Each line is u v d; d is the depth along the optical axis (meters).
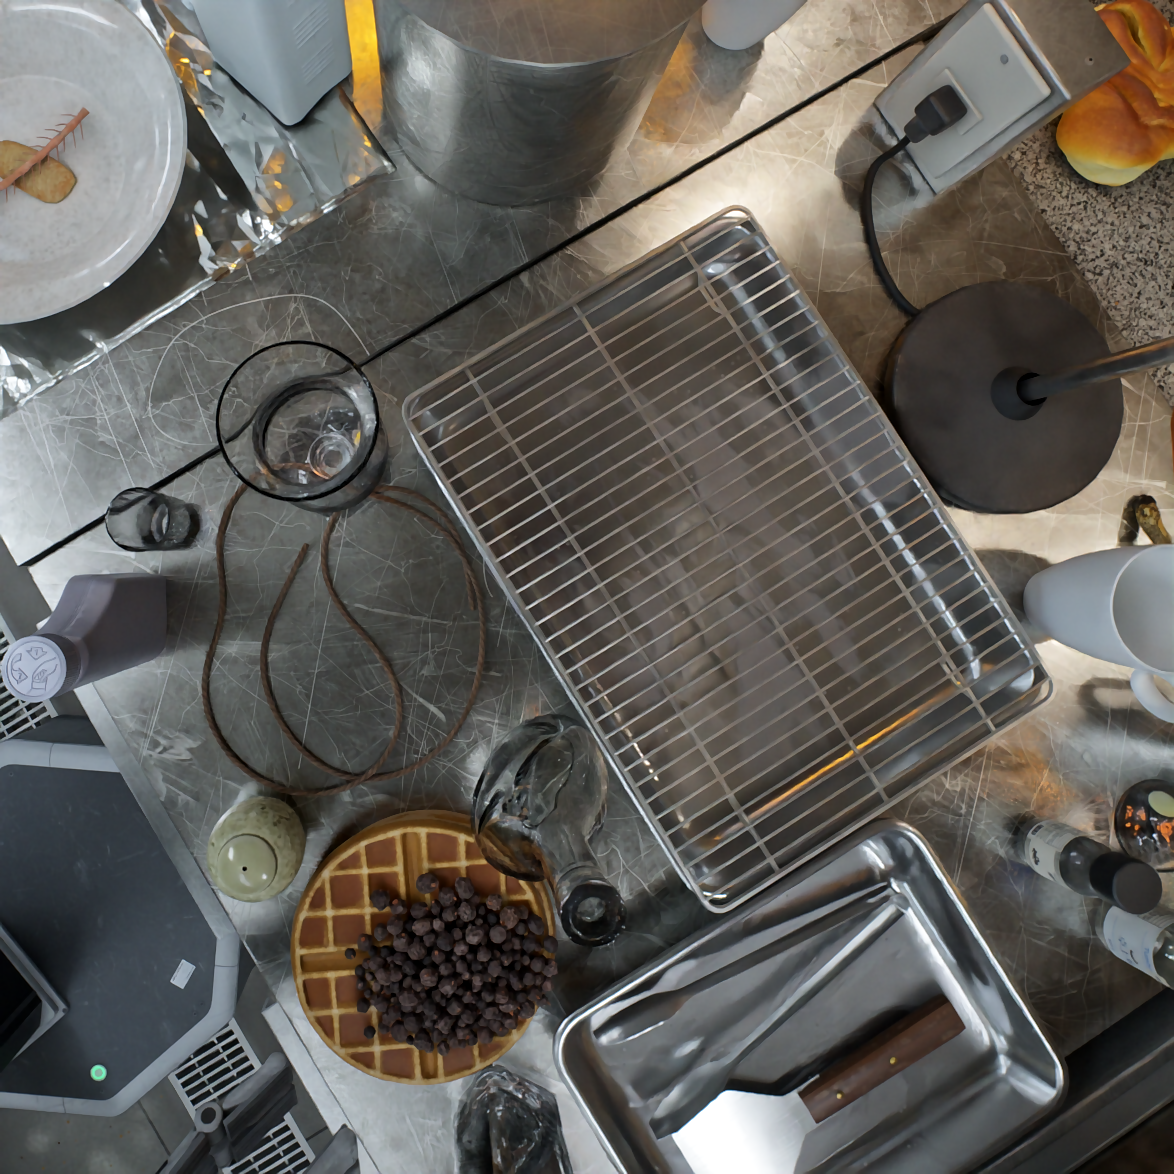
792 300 0.598
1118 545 0.629
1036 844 0.590
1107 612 0.526
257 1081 0.485
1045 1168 0.564
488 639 0.623
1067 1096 0.592
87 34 0.601
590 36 0.432
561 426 0.633
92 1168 1.349
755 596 0.625
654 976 0.604
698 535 0.628
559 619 0.623
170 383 0.626
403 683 0.620
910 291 0.643
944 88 0.567
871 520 0.629
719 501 0.630
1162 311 0.663
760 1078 0.599
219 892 0.608
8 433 0.623
